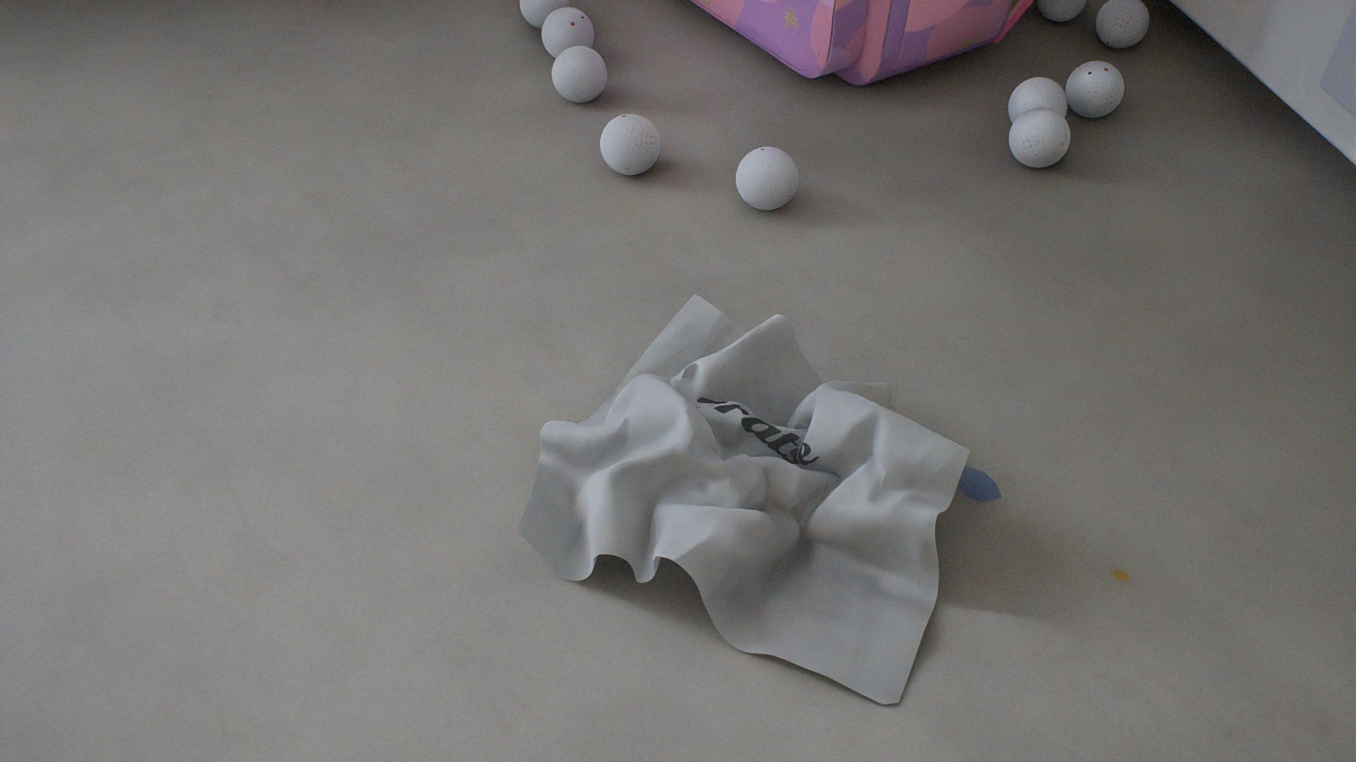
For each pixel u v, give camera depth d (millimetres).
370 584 568
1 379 671
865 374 683
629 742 507
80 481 614
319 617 553
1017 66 963
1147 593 569
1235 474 628
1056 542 592
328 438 640
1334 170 853
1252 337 712
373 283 741
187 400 661
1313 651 545
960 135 881
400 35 990
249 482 616
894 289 742
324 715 515
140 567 573
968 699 525
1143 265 764
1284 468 632
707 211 803
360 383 673
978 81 943
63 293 730
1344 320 725
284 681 527
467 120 889
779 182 776
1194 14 931
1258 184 837
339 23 1005
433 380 675
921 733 512
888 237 784
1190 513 607
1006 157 859
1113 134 885
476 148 860
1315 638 551
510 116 894
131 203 803
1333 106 792
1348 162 861
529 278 746
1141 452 639
